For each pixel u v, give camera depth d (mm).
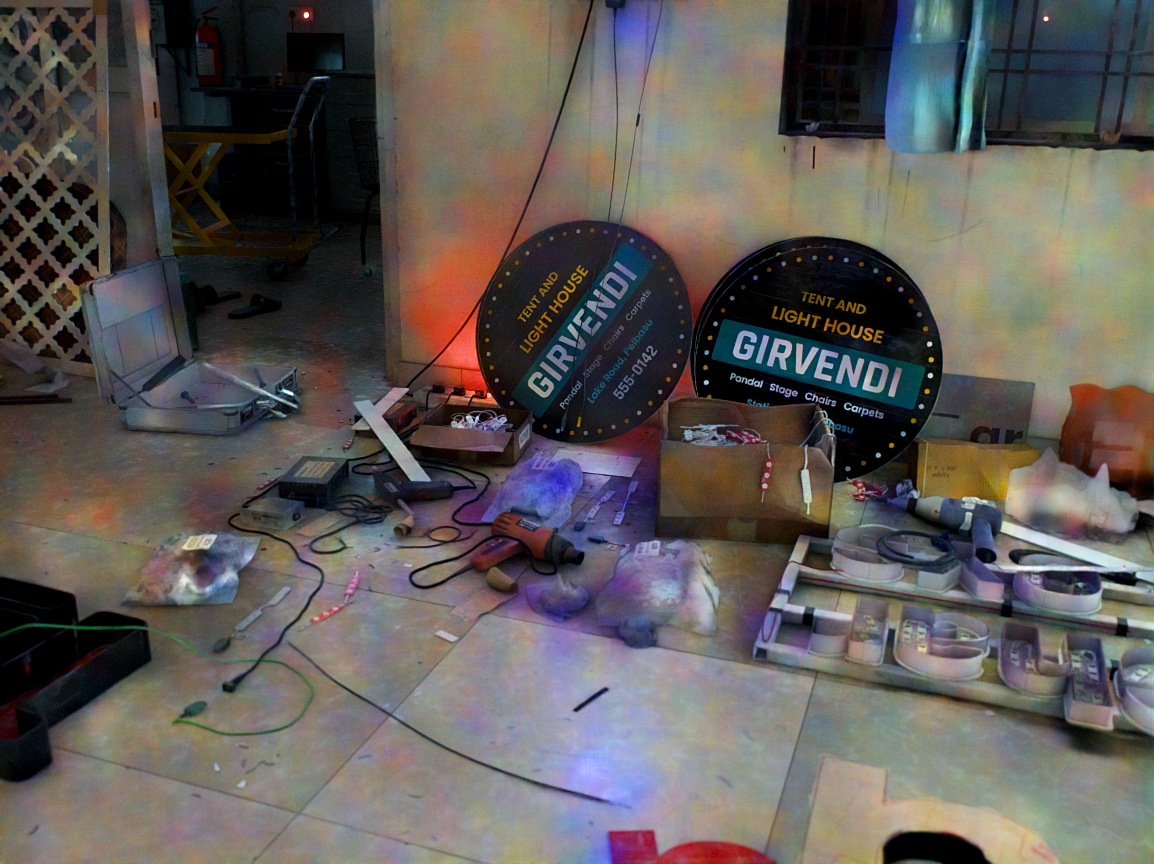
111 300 2950
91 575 2109
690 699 1744
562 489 2477
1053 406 2684
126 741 1605
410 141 3045
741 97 2714
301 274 5030
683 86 2753
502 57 2887
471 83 2936
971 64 2400
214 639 1889
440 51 2939
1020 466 2577
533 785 1529
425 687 1760
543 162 2904
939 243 2660
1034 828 1465
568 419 2903
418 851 1397
